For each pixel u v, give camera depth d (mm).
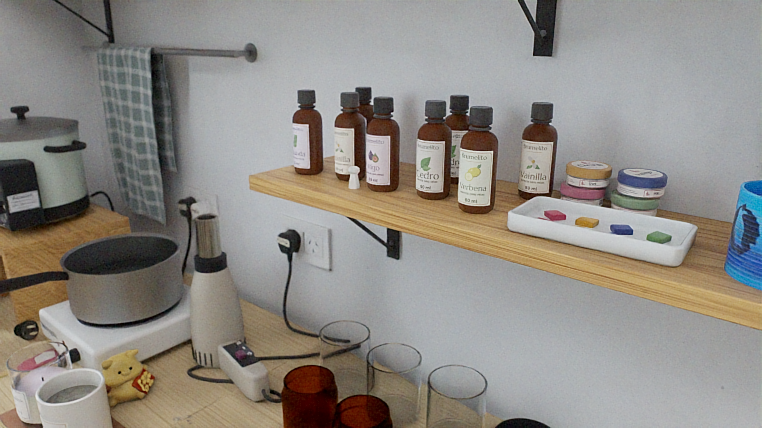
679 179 574
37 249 1003
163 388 837
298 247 974
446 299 809
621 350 658
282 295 1060
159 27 1113
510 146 688
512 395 774
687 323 602
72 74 1315
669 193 584
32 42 1236
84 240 1067
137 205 1223
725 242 498
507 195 638
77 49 1312
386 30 765
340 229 916
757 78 510
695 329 598
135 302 873
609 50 588
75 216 1132
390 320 892
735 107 527
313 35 853
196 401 809
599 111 610
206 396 820
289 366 895
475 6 673
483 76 689
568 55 617
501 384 782
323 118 881
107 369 784
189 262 1255
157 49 1046
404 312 868
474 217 563
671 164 576
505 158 696
